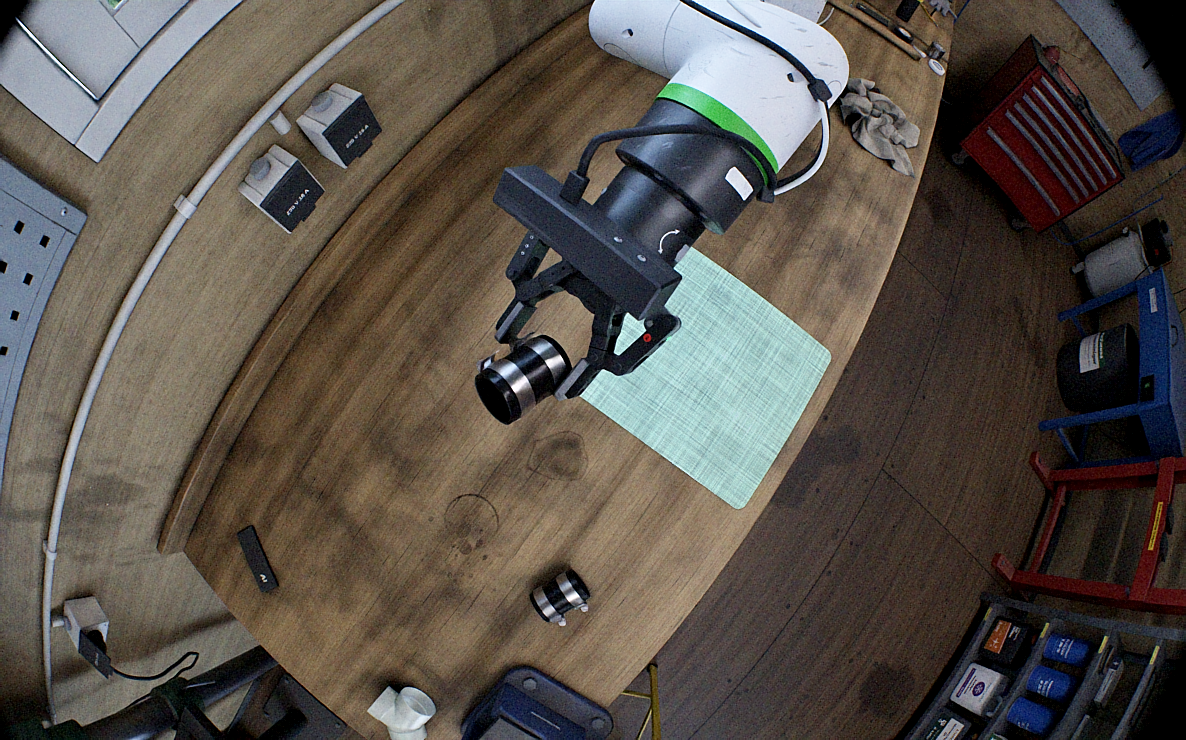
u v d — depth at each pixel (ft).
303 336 2.062
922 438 4.781
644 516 1.923
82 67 0.401
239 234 1.436
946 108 5.647
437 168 2.188
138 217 0.938
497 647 1.839
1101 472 3.214
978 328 4.994
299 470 1.964
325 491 1.949
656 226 0.971
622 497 1.937
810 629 4.472
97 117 0.551
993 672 3.347
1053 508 4.108
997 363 4.912
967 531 4.566
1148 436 2.350
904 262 5.138
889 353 4.949
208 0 0.618
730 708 4.344
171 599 2.035
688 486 1.939
